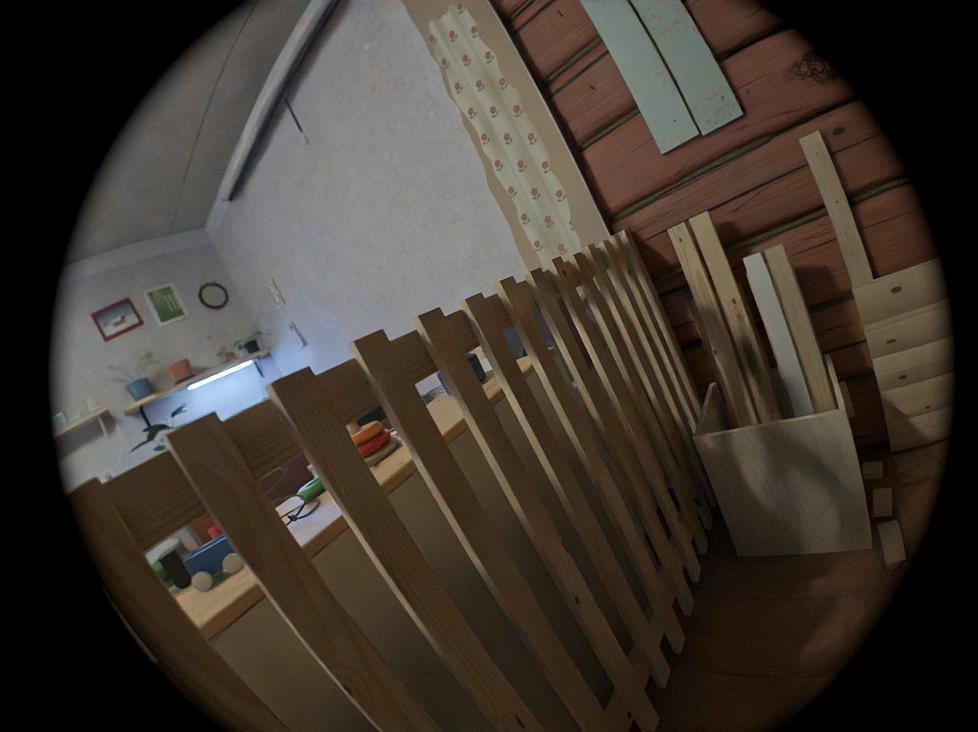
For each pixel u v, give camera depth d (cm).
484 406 51.9
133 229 201.7
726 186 94.5
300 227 190.1
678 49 85.3
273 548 30.2
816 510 77.9
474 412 50.3
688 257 99.2
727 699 62.8
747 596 81.5
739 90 83.7
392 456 57.1
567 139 109.8
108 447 184.6
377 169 148.5
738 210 95.2
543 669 48.2
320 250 188.4
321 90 147.1
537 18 99.9
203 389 229.6
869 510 82.3
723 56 83.3
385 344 43.3
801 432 74.1
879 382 88.3
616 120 103.4
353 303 190.7
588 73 100.1
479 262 140.7
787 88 77.8
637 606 66.2
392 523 38.4
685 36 83.1
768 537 86.7
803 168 83.4
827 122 76.6
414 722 33.8
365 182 154.6
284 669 33.5
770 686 60.5
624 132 102.1
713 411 102.0
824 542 79.3
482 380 79.8
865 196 79.0
